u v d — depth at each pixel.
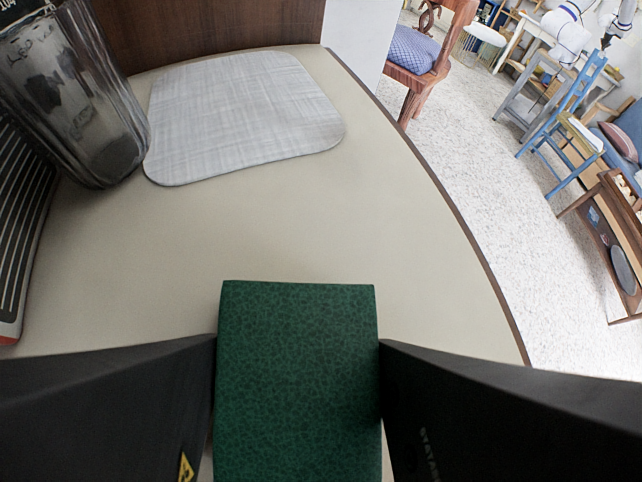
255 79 0.184
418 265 0.128
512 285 0.951
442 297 0.121
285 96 0.175
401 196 0.147
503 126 1.566
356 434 0.071
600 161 1.221
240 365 0.077
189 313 0.105
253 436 0.067
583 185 1.472
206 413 0.067
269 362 0.079
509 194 1.209
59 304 0.094
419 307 0.118
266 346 0.081
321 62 0.215
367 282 0.121
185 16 0.164
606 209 1.254
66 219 0.115
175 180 0.132
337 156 0.155
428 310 0.117
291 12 0.197
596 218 1.058
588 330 0.884
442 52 0.740
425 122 1.378
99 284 0.103
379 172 0.153
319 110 0.171
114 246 0.113
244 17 0.187
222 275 0.114
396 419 0.063
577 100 0.989
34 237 0.099
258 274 0.117
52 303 0.093
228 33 0.197
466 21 0.639
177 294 0.108
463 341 0.112
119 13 0.132
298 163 0.149
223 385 0.073
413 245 0.133
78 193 0.124
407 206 0.144
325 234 0.130
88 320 0.094
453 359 0.051
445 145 1.302
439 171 1.192
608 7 0.945
